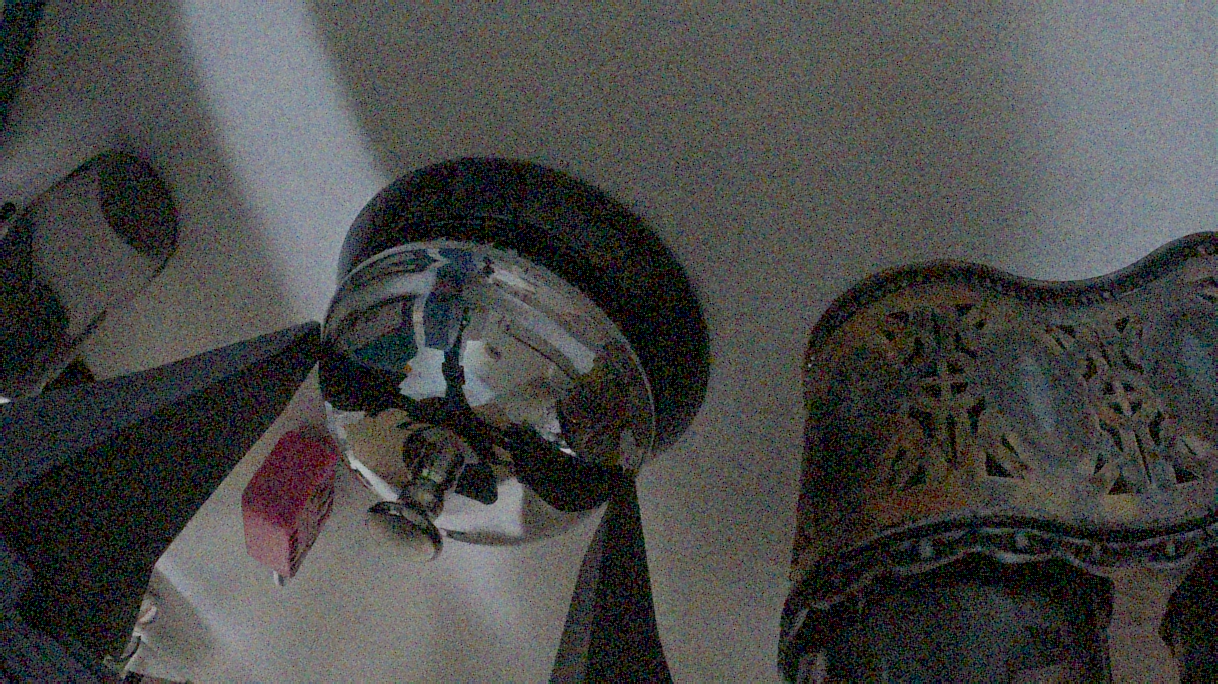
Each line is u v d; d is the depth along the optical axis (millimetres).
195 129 147
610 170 133
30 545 78
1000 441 91
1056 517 80
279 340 129
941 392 102
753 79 116
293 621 301
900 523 86
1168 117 95
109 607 105
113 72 142
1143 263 112
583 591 119
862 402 111
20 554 76
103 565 100
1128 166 104
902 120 113
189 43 133
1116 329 109
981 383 101
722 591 202
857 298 132
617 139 129
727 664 228
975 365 104
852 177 122
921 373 107
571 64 122
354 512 224
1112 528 78
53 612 87
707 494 179
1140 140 100
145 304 191
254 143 146
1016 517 80
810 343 143
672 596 209
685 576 202
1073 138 105
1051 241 117
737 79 116
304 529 195
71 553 90
